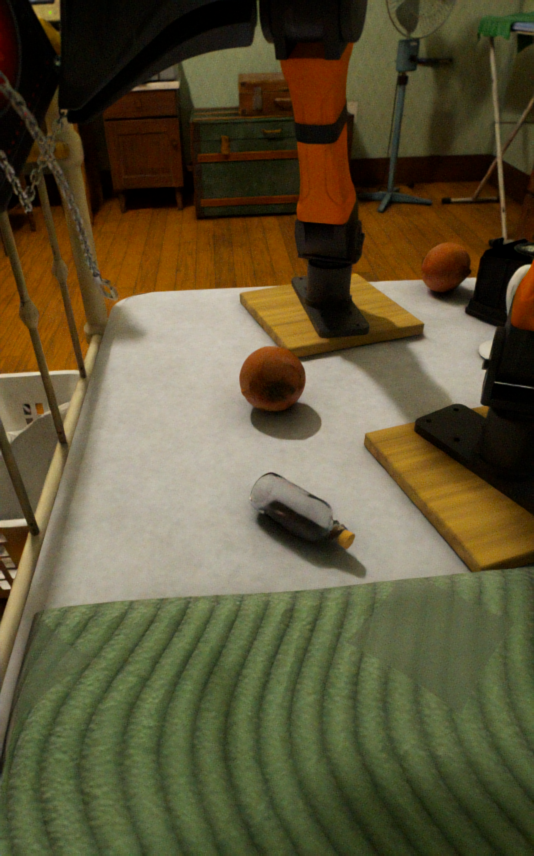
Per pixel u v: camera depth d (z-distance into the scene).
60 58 0.323
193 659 0.415
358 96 3.513
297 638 0.427
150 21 0.311
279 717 0.382
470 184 3.782
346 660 0.411
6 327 2.369
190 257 2.901
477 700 0.385
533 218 2.354
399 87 3.151
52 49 0.322
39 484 1.387
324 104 0.614
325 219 0.737
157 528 0.554
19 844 0.334
